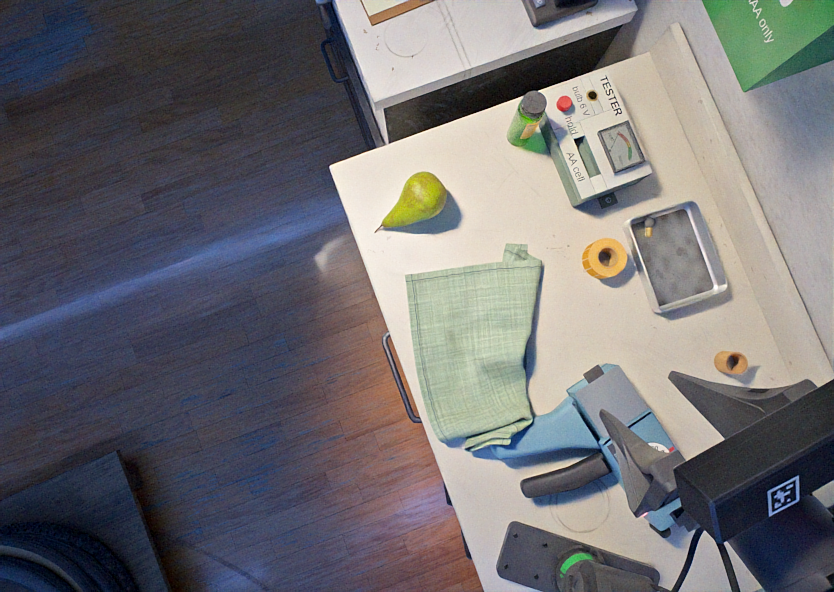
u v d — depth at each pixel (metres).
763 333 0.664
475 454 0.650
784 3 0.393
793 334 0.624
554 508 0.644
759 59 0.434
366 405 1.541
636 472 0.355
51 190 1.604
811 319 0.621
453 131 0.690
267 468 1.524
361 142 1.618
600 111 0.647
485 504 0.644
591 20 0.705
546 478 0.616
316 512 1.512
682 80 0.654
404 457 1.527
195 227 1.593
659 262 0.669
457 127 0.690
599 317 0.666
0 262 1.583
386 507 1.513
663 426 0.653
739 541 0.290
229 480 1.521
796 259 0.610
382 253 0.674
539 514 0.643
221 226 1.593
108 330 1.563
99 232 1.591
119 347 1.558
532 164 0.686
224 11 1.660
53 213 1.597
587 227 0.677
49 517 1.414
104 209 1.598
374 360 1.554
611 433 0.391
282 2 1.663
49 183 1.606
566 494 0.645
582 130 0.644
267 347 1.558
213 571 1.496
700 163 0.679
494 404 0.647
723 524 0.226
